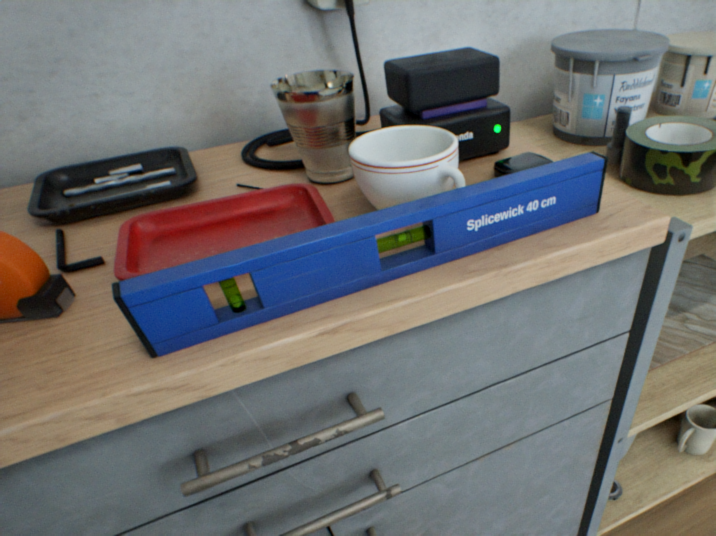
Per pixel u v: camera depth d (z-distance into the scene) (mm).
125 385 321
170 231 467
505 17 726
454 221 391
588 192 442
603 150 708
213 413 370
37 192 515
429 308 390
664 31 859
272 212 488
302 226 463
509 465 623
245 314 353
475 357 466
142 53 570
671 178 580
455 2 684
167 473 385
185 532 434
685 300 1026
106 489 368
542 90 823
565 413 606
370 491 522
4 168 577
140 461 367
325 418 426
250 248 340
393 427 475
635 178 605
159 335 331
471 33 718
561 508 784
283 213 485
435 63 506
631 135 600
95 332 365
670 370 890
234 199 478
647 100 698
